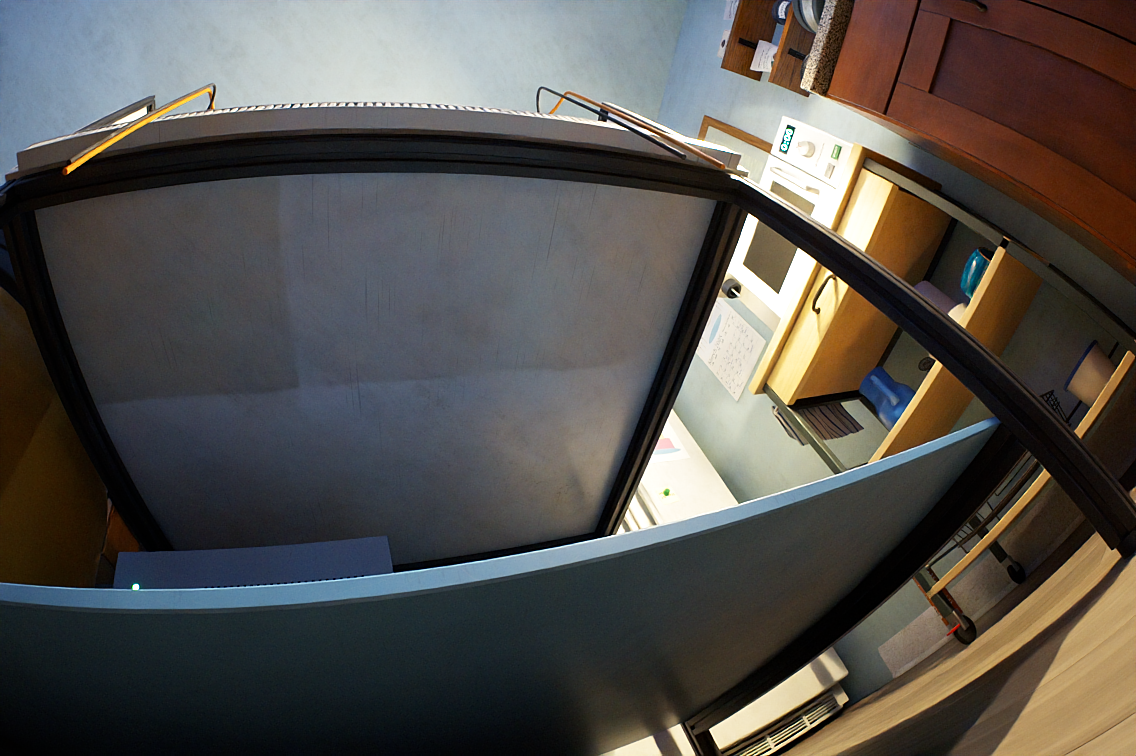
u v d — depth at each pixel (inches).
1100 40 11.48
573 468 47.09
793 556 13.42
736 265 53.88
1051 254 32.07
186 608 5.74
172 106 14.66
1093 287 28.24
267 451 32.91
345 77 67.02
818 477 63.82
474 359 34.93
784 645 27.25
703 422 87.83
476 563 7.99
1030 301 33.34
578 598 9.41
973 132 21.41
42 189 14.45
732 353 79.13
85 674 5.86
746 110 69.29
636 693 19.00
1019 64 17.18
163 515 32.29
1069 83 14.60
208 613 5.89
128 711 7.37
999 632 22.27
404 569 47.31
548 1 70.11
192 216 21.16
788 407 47.86
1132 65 10.24
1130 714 3.36
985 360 17.16
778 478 71.16
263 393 29.90
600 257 33.28
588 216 30.95
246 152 19.28
